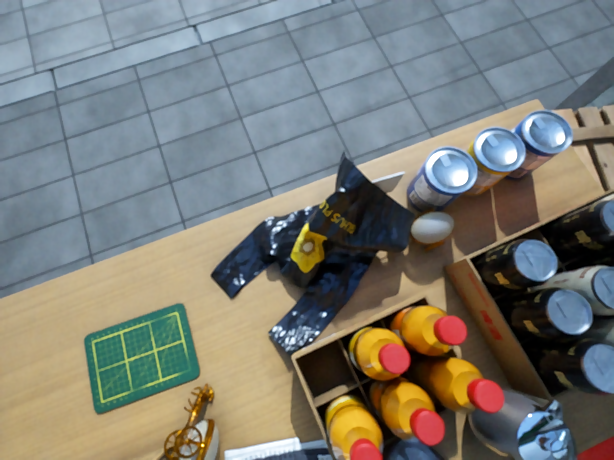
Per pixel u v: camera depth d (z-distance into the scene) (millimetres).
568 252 530
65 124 1554
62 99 1594
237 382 553
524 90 1600
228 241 623
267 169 1483
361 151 1508
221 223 634
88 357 563
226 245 621
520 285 450
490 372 556
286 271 581
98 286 600
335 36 1699
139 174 1478
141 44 1689
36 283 1340
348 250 611
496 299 542
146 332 574
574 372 410
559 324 417
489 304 511
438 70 1636
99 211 1428
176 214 1423
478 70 1635
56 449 526
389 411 397
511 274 446
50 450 526
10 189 1459
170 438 530
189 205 1435
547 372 456
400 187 654
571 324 417
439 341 381
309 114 1565
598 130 866
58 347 570
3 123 1557
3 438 531
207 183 1465
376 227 543
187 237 626
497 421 440
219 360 563
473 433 530
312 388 547
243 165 1490
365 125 1547
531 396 546
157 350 566
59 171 1484
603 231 457
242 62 1654
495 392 349
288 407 542
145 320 580
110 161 1498
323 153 1506
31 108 1580
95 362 560
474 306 557
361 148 1512
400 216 560
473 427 491
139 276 605
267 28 1716
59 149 1516
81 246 1384
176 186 1461
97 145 1521
